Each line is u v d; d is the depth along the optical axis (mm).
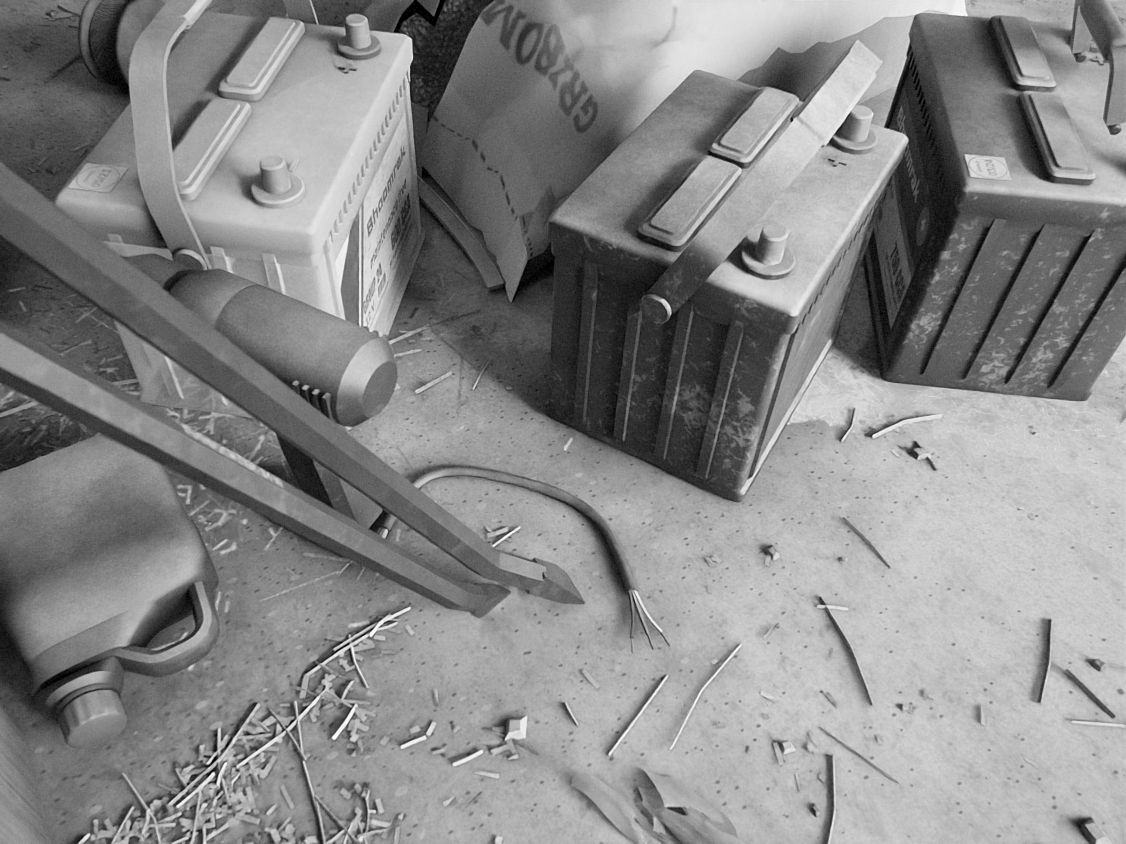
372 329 794
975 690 646
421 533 537
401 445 763
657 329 656
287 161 662
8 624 592
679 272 602
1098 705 642
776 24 880
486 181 881
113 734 585
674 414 704
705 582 692
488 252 901
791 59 920
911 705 635
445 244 928
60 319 840
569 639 658
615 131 826
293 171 655
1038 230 696
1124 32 686
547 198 837
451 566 692
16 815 518
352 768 595
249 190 639
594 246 631
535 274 905
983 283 738
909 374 816
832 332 834
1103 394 831
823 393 817
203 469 385
